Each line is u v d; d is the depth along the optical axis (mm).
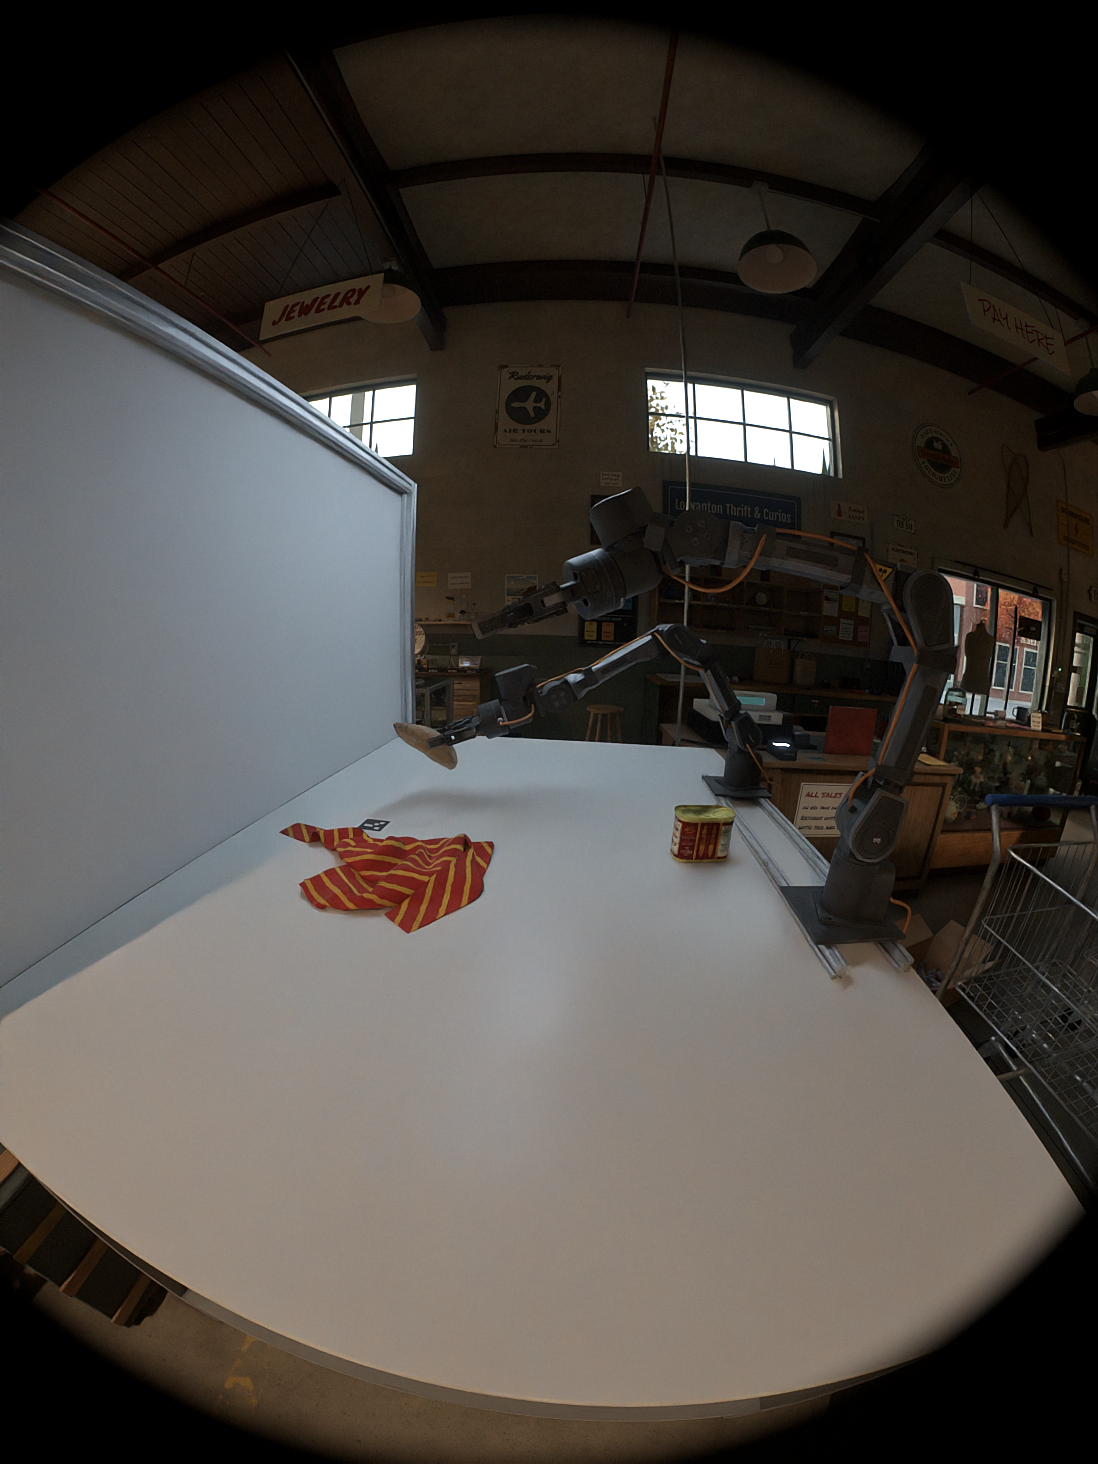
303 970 466
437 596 4318
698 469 3763
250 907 573
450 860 683
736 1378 100
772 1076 326
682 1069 349
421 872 639
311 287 3009
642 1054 370
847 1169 220
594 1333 142
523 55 889
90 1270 320
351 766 1239
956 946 1331
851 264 1994
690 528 475
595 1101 323
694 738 2298
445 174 1782
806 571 453
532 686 959
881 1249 151
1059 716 3684
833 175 1331
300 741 1009
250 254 2372
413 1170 257
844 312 2333
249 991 421
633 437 3762
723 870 710
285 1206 211
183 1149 232
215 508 660
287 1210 208
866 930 478
